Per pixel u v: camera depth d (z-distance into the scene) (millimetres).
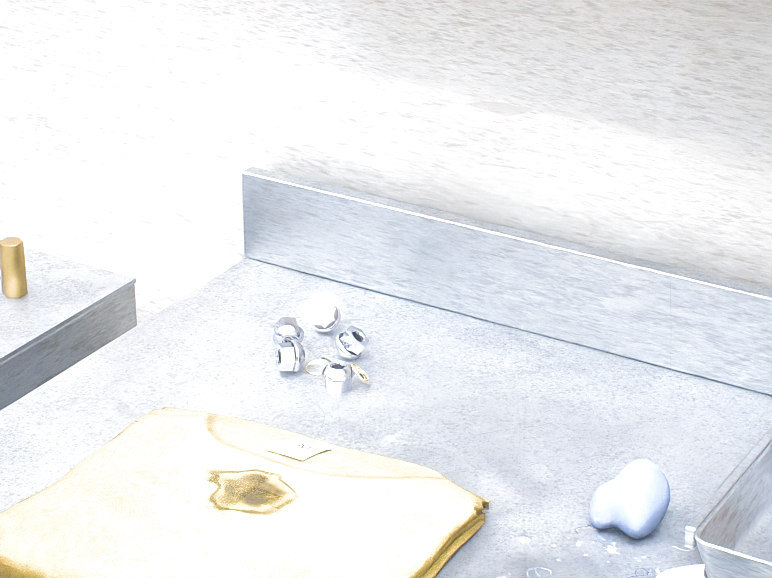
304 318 1598
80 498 1287
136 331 1576
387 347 1553
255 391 1486
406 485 1319
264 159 1700
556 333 1564
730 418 1452
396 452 1405
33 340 1641
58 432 1429
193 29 1687
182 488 1309
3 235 1903
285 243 1675
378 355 1540
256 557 1228
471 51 1551
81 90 1780
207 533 1257
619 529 1315
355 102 1627
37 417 1448
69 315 1680
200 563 1222
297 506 1292
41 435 1425
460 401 1474
